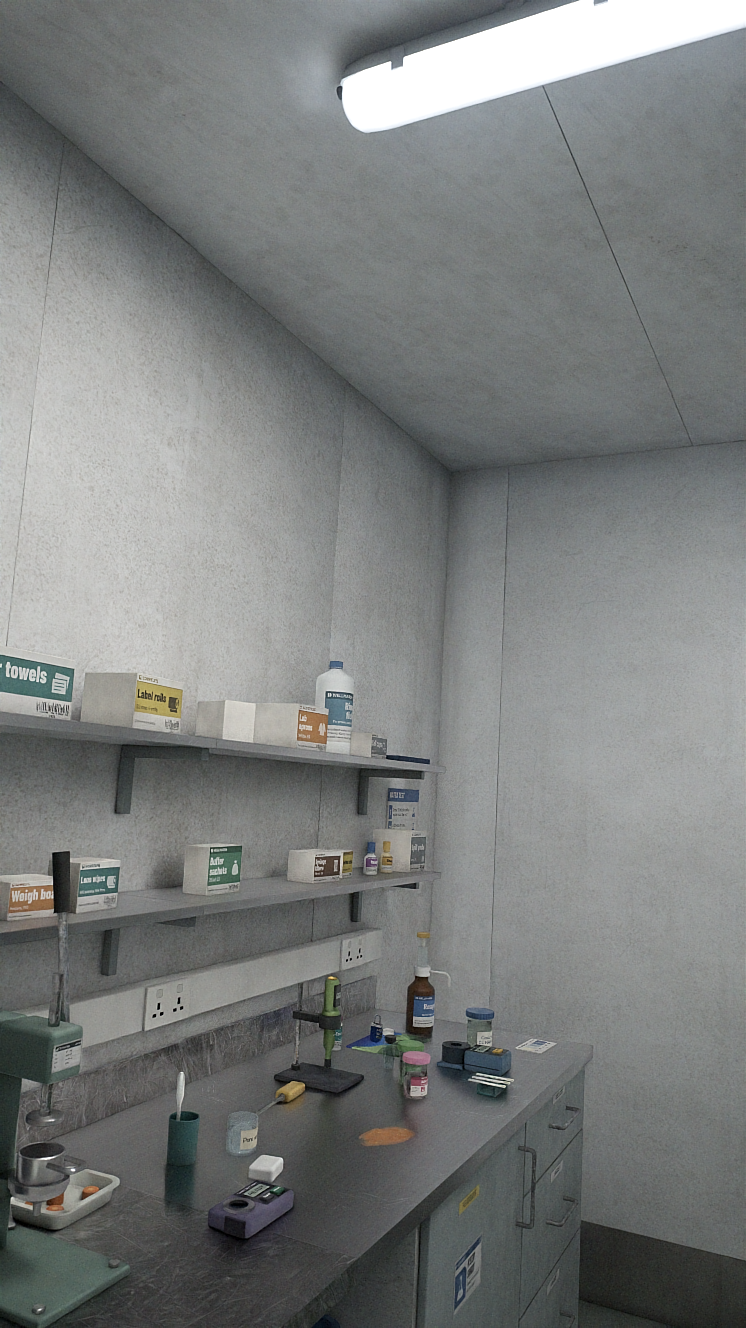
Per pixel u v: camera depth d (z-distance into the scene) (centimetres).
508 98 165.6
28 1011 167.2
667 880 304.5
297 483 258.9
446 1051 235.2
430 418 310.5
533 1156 206.8
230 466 230.5
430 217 201.6
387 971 305.3
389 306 239.9
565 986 313.7
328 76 162.7
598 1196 299.2
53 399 178.7
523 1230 211.3
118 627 194.1
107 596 191.3
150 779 202.4
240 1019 231.1
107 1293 122.5
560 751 326.4
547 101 165.8
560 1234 238.4
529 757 331.0
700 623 311.9
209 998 212.4
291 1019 249.2
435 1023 278.3
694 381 272.5
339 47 156.1
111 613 192.3
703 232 201.2
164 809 206.4
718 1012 291.9
